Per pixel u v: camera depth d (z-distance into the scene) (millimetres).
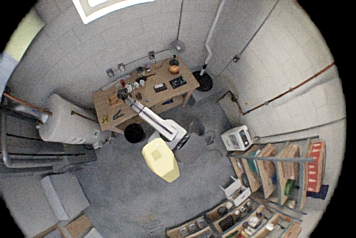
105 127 1218
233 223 1261
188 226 1625
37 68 414
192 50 1461
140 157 2013
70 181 1551
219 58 1562
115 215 1732
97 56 848
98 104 1269
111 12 484
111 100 1272
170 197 1881
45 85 637
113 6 494
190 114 2199
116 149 2021
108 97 1235
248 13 556
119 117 1246
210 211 1706
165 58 1428
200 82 1932
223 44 1285
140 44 1000
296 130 712
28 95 499
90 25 491
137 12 595
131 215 1760
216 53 1551
